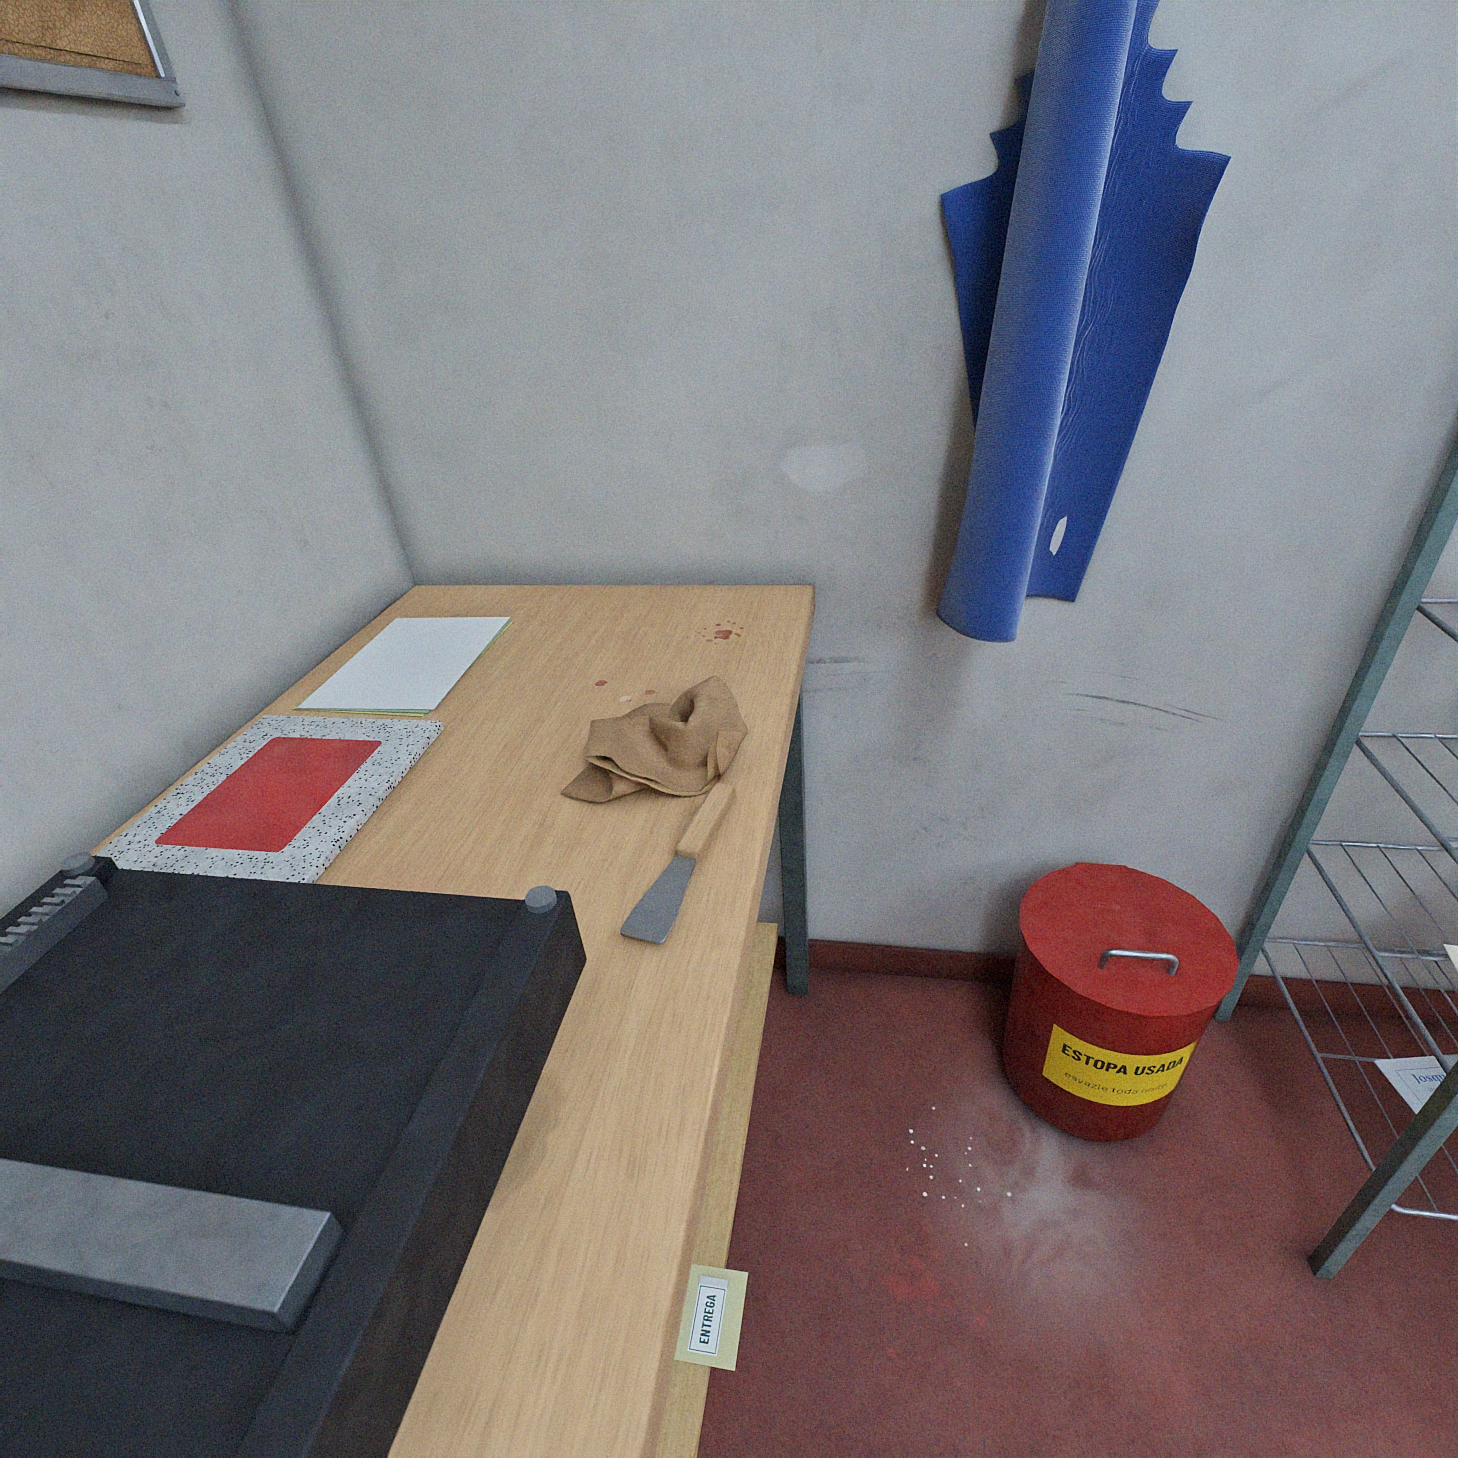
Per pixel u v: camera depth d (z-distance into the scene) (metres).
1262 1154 1.230
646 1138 0.457
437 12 0.840
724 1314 0.932
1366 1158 1.025
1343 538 0.982
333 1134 0.409
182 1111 0.427
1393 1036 1.378
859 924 1.517
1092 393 0.933
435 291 0.999
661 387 1.018
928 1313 1.088
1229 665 1.100
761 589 1.102
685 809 0.707
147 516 0.791
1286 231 0.824
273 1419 0.302
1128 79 0.763
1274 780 1.190
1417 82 0.746
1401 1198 1.164
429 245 0.970
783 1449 0.981
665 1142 0.454
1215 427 0.937
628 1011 0.531
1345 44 0.740
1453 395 0.880
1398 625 0.981
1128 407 0.927
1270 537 0.996
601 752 0.698
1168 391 0.924
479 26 0.841
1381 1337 1.029
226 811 0.736
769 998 1.541
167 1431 0.311
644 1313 0.384
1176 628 1.083
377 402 1.094
